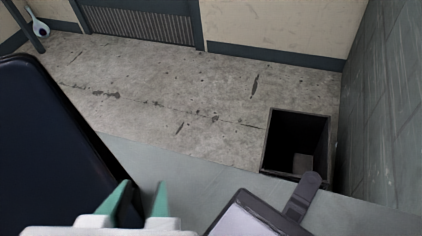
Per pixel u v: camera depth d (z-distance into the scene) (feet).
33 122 0.786
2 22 6.472
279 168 4.183
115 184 1.098
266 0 4.823
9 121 0.760
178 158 1.642
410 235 1.273
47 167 0.911
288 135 4.045
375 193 2.249
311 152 4.220
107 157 1.187
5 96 0.712
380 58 2.946
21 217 1.027
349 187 3.071
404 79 2.158
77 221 0.410
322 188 3.130
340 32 4.818
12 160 0.848
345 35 4.829
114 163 1.246
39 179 0.934
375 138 2.545
